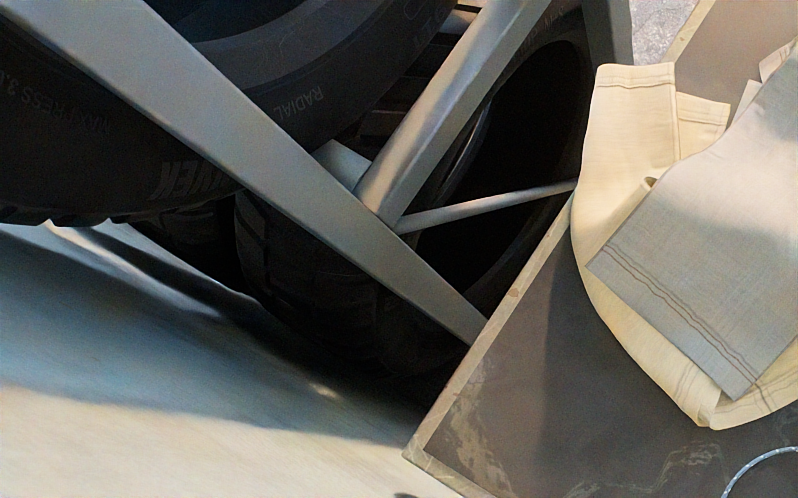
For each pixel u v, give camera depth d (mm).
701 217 532
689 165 550
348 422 756
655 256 544
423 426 561
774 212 538
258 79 572
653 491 545
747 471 545
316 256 870
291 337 1218
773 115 591
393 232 722
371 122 808
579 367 565
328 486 479
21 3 327
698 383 544
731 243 534
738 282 546
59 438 306
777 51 608
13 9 325
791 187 564
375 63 660
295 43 598
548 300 577
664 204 531
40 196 451
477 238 1408
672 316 554
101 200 488
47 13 338
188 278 1157
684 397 540
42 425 309
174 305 819
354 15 633
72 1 345
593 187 579
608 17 913
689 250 541
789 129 589
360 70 648
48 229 809
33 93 416
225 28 727
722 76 611
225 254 995
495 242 1407
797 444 548
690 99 603
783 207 543
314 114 623
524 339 571
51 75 425
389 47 666
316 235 643
